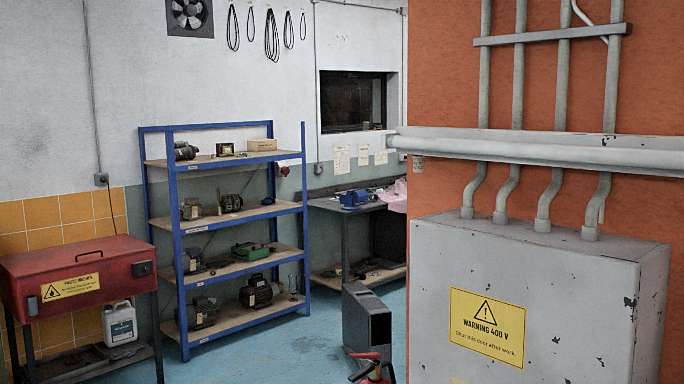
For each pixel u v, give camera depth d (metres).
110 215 3.720
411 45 1.140
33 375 2.910
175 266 3.617
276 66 4.537
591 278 0.774
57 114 3.423
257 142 4.252
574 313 0.799
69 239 3.553
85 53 3.495
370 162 5.468
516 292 0.866
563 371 0.825
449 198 1.121
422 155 1.118
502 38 0.957
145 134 3.831
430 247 0.984
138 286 3.249
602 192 0.859
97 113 3.590
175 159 3.691
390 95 5.728
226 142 4.291
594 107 0.883
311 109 4.854
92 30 3.508
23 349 3.439
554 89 0.928
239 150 4.383
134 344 3.548
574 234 0.889
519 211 1.007
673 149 0.753
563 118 0.904
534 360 0.859
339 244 5.299
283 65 4.586
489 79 1.006
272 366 3.654
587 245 0.824
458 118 1.078
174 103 3.953
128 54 3.684
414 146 1.036
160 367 3.422
